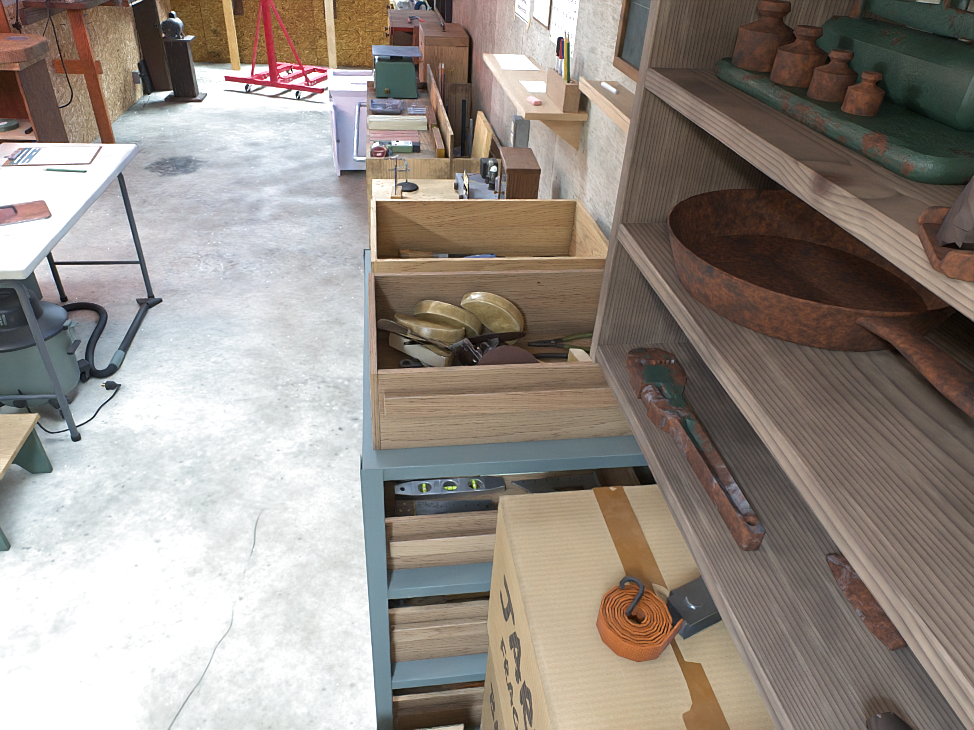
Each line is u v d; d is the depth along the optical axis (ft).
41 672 5.748
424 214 5.206
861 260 2.231
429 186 7.898
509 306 4.130
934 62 1.485
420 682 4.594
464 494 4.576
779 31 1.842
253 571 6.707
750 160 1.559
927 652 1.091
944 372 1.420
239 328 10.352
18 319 7.807
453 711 5.046
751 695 2.538
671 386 2.393
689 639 2.718
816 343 1.763
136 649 5.965
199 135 18.080
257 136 18.278
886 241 1.151
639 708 2.472
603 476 4.820
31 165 8.844
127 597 6.390
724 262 2.165
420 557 4.076
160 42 20.948
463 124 10.987
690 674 2.594
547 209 5.320
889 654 1.641
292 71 24.273
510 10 8.473
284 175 15.927
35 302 7.987
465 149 10.853
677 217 2.154
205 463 7.914
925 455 1.452
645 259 2.203
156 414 8.590
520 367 3.375
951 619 1.111
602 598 2.744
